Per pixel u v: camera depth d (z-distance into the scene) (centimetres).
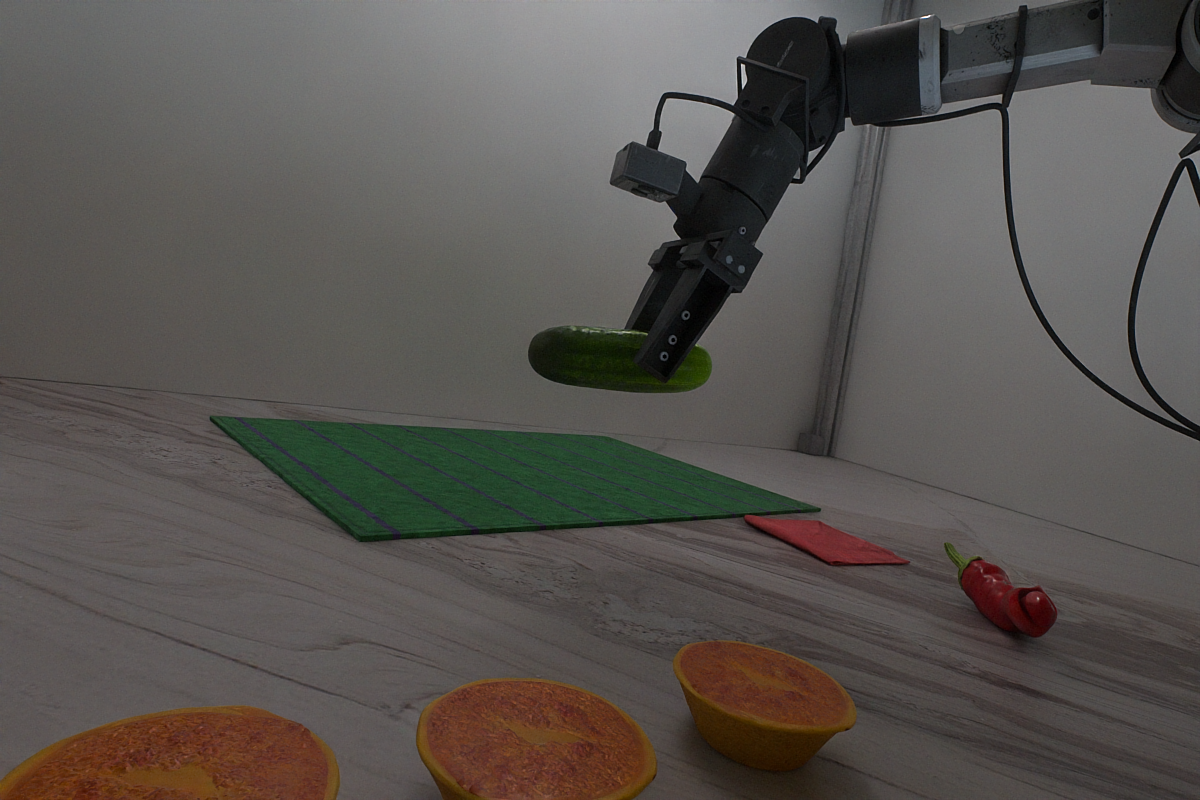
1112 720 41.0
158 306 86.1
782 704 29.7
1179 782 35.2
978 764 33.1
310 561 42.7
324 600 37.8
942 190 136.7
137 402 78.5
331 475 61.4
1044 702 41.8
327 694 29.1
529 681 27.8
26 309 79.5
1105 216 112.6
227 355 90.8
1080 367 52.2
